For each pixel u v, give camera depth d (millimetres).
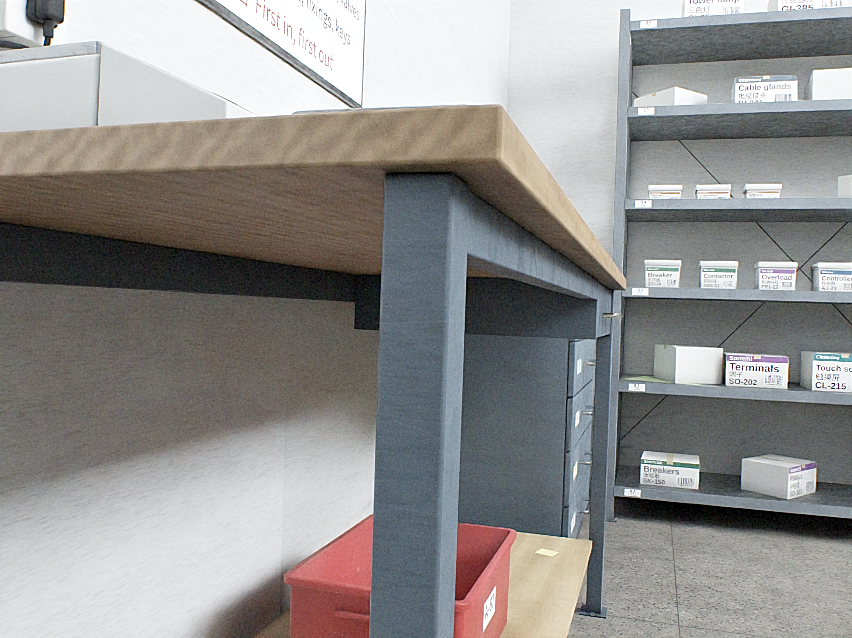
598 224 3333
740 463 3152
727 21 2752
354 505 1829
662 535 2699
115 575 1007
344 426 1753
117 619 1013
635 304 3284
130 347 1023
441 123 376
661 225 3253
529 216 567
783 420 3103
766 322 3124
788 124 2884
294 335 1493
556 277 858
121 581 1019
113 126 437
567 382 2142
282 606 1481
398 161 384
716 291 2762
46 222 728
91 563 962
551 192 545
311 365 1572
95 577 970
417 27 2164
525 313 1510
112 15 963
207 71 1173
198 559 1196
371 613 408
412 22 2120
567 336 1484
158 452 1090
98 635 977
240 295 1192
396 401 404
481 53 2936
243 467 1321
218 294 1227
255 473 1363
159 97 521
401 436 403
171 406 1116
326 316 1636
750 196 2794
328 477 1675
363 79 1788
